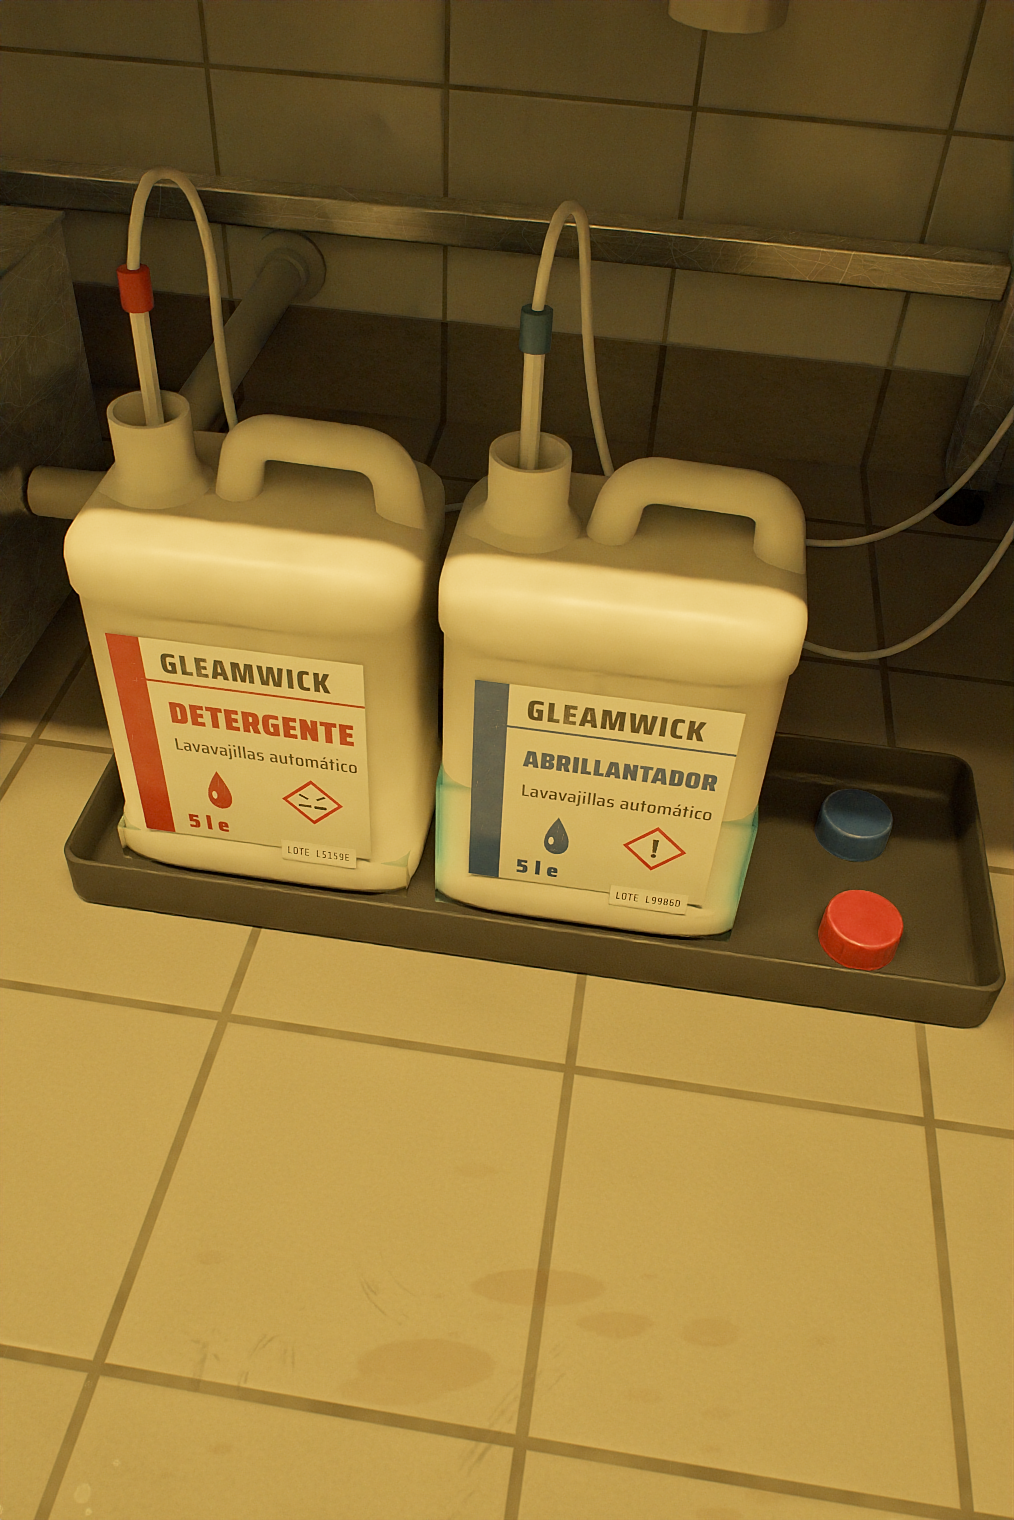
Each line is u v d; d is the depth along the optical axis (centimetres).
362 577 65.4
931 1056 74.9
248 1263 64.4
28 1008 74.8
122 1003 75.3
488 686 68.0
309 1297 63.3
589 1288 64.2
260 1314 62.6
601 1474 58.0
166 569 66.0
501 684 67.8
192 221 115.6
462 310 117.5
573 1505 57.1
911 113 101.1
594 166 107.3
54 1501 56.3
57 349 89.0
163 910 79.7
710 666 64.9
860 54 98.8
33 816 85.7
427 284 116.3
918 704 97.6
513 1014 75.9
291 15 102.9
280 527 67.4
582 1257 65.3
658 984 77.8
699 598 64.3
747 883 83.4
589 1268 64.9
